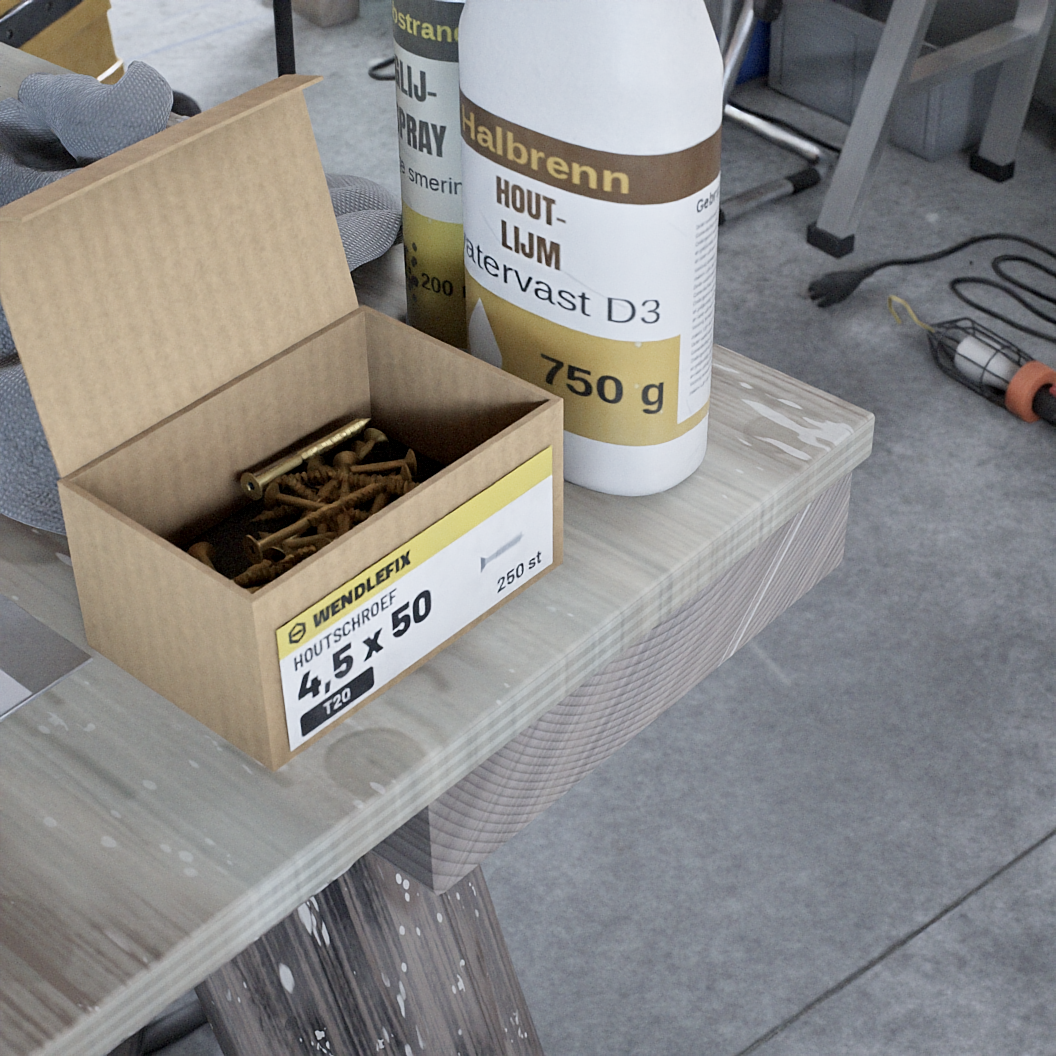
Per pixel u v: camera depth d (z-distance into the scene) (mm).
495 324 633
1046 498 2047
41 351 542
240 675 533
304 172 597
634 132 562
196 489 595
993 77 2624
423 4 630
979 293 2370
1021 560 1968
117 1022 490
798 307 2346
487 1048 959
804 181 2558
